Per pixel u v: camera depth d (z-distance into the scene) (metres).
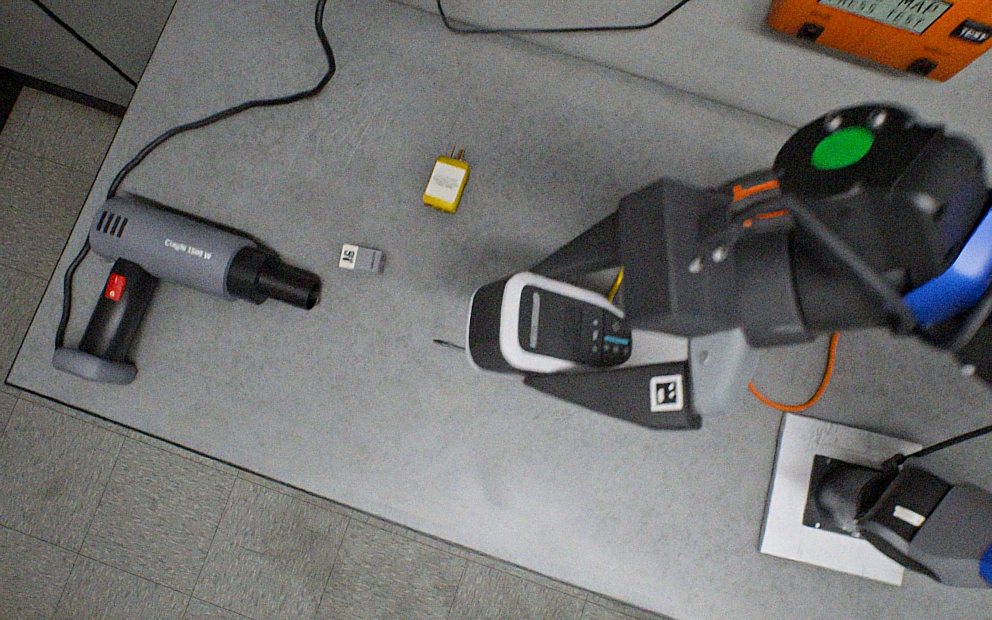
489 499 0.700
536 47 0.775
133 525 1.585
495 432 0.710
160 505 1.592
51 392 0.716
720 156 0.756
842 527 0.645
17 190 1.708
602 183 0.751
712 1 0.612
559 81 0.769
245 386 0.717
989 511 0.508
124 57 1.289
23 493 1.595
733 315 0.299
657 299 0.285
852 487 0.624
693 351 0.355
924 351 0.724
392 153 0.756
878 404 0.715
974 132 0.666
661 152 0.757
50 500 1.593
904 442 0.699
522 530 0.696
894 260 0.275
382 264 0.731
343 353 0.723
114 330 0.673
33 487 1.597
